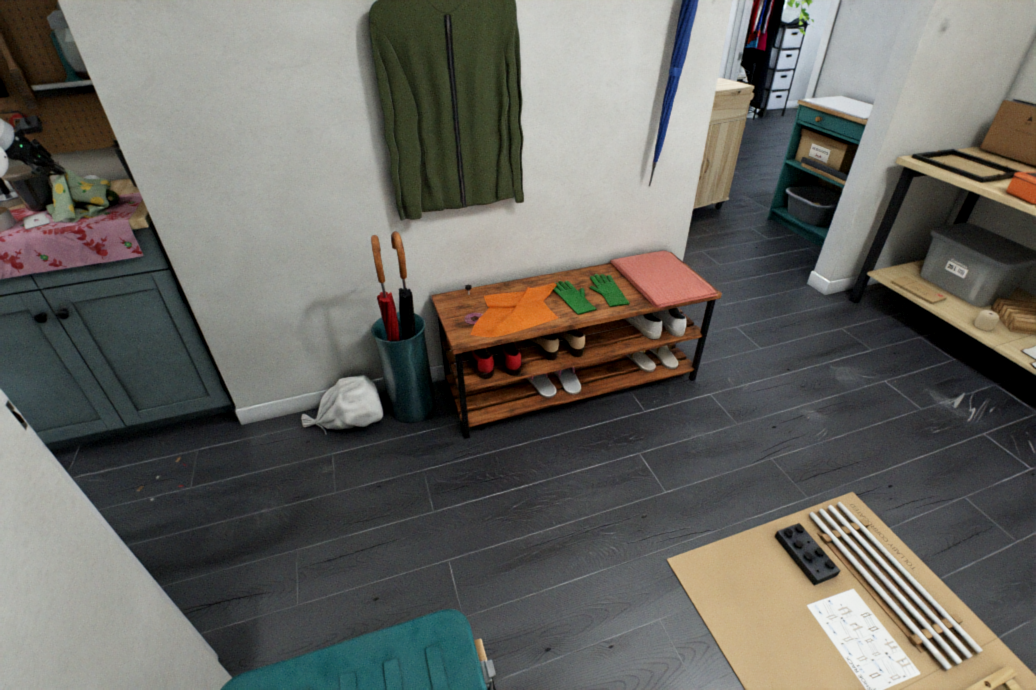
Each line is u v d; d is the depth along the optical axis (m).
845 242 2.712
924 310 2.765
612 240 2.221
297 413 2.184
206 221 1.659
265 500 1.837
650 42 1.793
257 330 1.930
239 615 1.513
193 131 1.508
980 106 2.473
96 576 0.772
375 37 1.479
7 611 0.589
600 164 1.999
